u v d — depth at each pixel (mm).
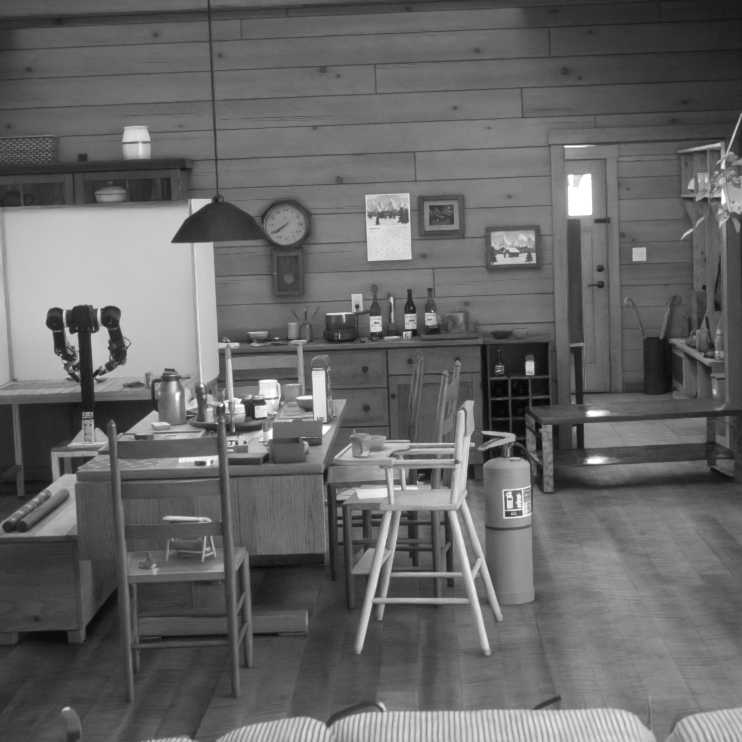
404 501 6373
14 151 10096
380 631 6628
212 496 6180
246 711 5649
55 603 6592
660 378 13913
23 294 9931
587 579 7379
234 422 7015
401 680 5941
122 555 5729
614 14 10194
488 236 10342
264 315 10460
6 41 10321
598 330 14105
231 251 10423
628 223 14000
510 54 10238
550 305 10400
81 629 6602
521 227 10330
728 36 10188
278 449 6228
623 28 10201
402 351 9981
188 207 9095
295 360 8592
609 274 14033
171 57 10302
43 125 10372
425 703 5659
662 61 10216
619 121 10263
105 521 6203
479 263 10385
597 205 13990
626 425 12170
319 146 10335
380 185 10350
